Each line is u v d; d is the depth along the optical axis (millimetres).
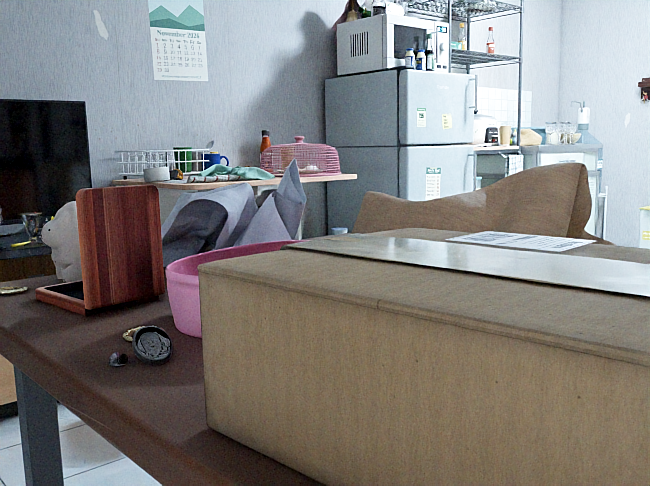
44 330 416
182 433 261
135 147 2686
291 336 218
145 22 2657
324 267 238
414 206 601
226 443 252
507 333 159
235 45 2949
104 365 346
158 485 1650
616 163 4552
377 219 632
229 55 2933
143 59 2668
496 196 612
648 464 139
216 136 2933
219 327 248
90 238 438
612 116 4533
